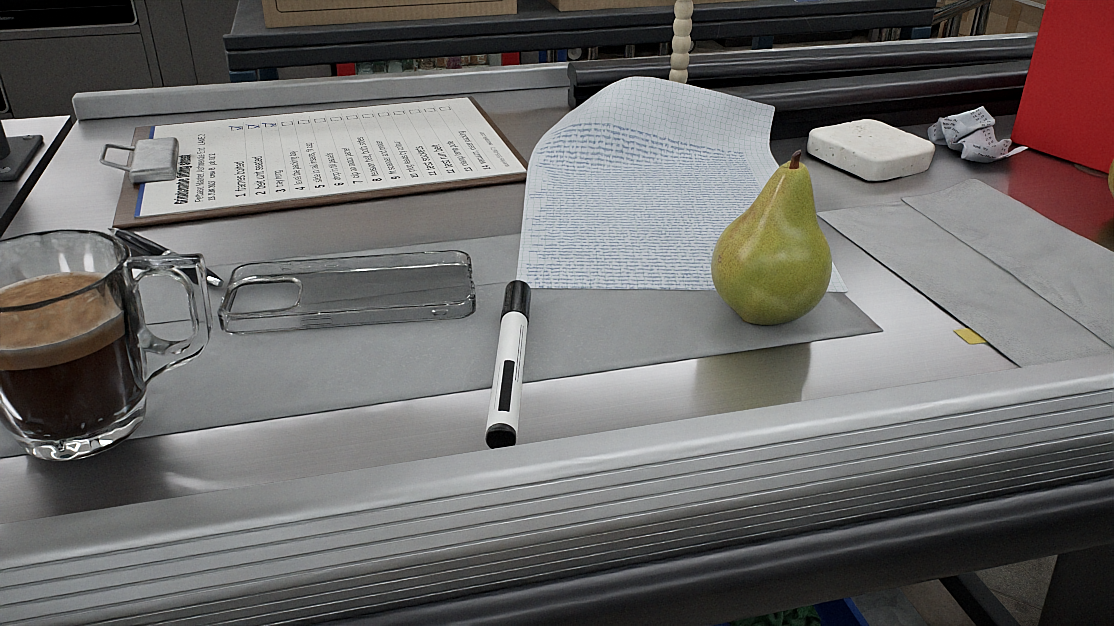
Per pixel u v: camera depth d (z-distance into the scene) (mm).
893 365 498
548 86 953
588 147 754
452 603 386
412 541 378
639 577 401
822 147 761
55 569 349
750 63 890
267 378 485
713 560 409
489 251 617
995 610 1261
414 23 1074
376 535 375
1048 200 697
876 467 423
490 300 559
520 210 679
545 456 397
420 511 379
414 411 460
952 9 2047
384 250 619
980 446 435
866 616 1241
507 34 1027
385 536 376
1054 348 511
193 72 3027
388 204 688
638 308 551
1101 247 595
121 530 357
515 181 725
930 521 432
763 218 499
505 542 387
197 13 2942
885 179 728
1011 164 763
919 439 428
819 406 430
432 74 919
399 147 781
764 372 492
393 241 632
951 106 854
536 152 760
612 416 457
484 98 921
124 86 2998
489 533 385
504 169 736
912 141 753
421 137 803
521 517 388
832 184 724
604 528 396
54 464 424
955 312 545
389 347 512
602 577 399
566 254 612
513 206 685
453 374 489
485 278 583
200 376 486
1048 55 758
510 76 937
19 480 414
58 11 2844
